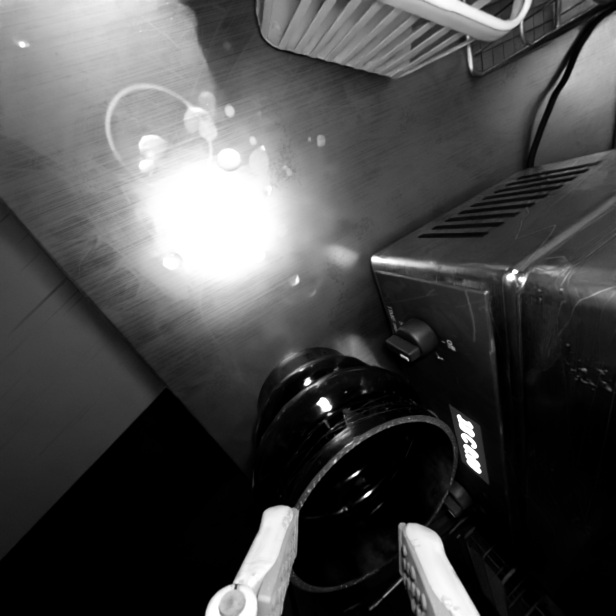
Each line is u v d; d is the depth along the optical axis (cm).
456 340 15.6
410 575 7.4
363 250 21.7
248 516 143.7
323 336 22.5
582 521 14.4
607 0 14.4
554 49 23.8
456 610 5.7
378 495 19.9
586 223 11.8
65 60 12.3
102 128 13.4
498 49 21.5
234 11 14.2
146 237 15.4
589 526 14.1
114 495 110.3
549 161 27.8
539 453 14.6
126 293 15.8
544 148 26.9
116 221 14.7
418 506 17.3
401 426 20.3
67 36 12.1
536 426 13.7
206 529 134.7
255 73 15.3
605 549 13.9
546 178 18.7
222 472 128.8
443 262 14.1
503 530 23.7
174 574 134.5
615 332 8.5
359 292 22.7
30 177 12.9
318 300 21.3
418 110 20.1
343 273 21.5
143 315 16.5
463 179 23.8
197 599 145.8
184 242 16.3
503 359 13.3
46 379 27.7
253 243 18.0
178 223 15.9
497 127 23.7
